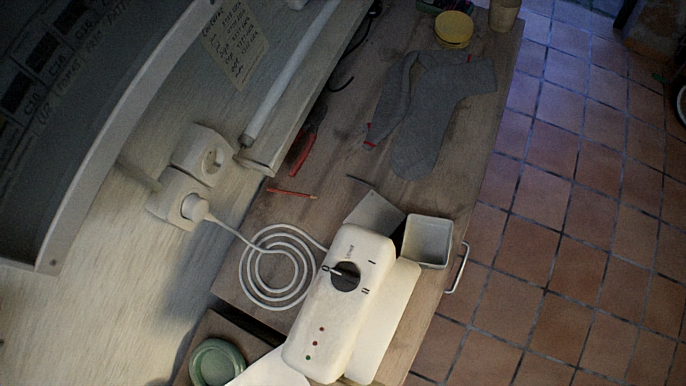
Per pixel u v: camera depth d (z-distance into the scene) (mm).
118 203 410
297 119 606
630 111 1460
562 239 1345
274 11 558
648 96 1463
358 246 401
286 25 607
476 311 1327
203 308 687
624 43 1576
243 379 578
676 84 1415
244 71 550
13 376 293
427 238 618
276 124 626
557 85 1591
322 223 668
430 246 612
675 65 1440
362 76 767
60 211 243
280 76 632
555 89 1584
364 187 677
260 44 558
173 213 453
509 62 713
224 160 518
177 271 572
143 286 500
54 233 241
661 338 1085
